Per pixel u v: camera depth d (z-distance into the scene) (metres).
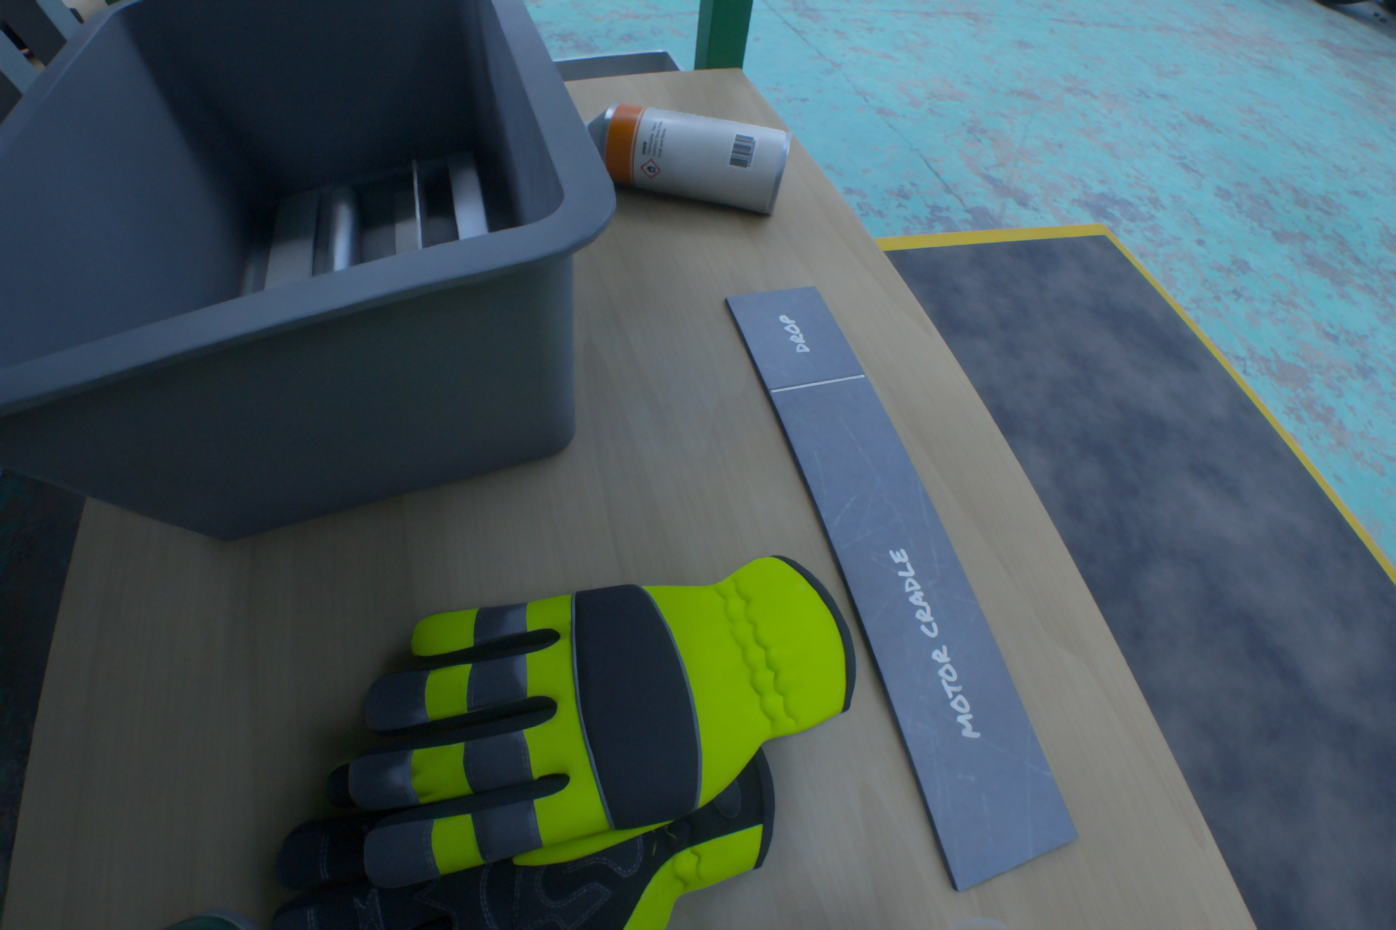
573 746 0.206
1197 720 0.411
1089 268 0.692
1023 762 0.231
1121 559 0.483
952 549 0.282
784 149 0.358
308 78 0.351
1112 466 0.534
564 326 0.208
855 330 0.360
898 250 0.685
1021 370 0.593
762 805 0.213
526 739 0.209
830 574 0.280
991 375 0.588
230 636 0.258
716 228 0.407
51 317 0.202
